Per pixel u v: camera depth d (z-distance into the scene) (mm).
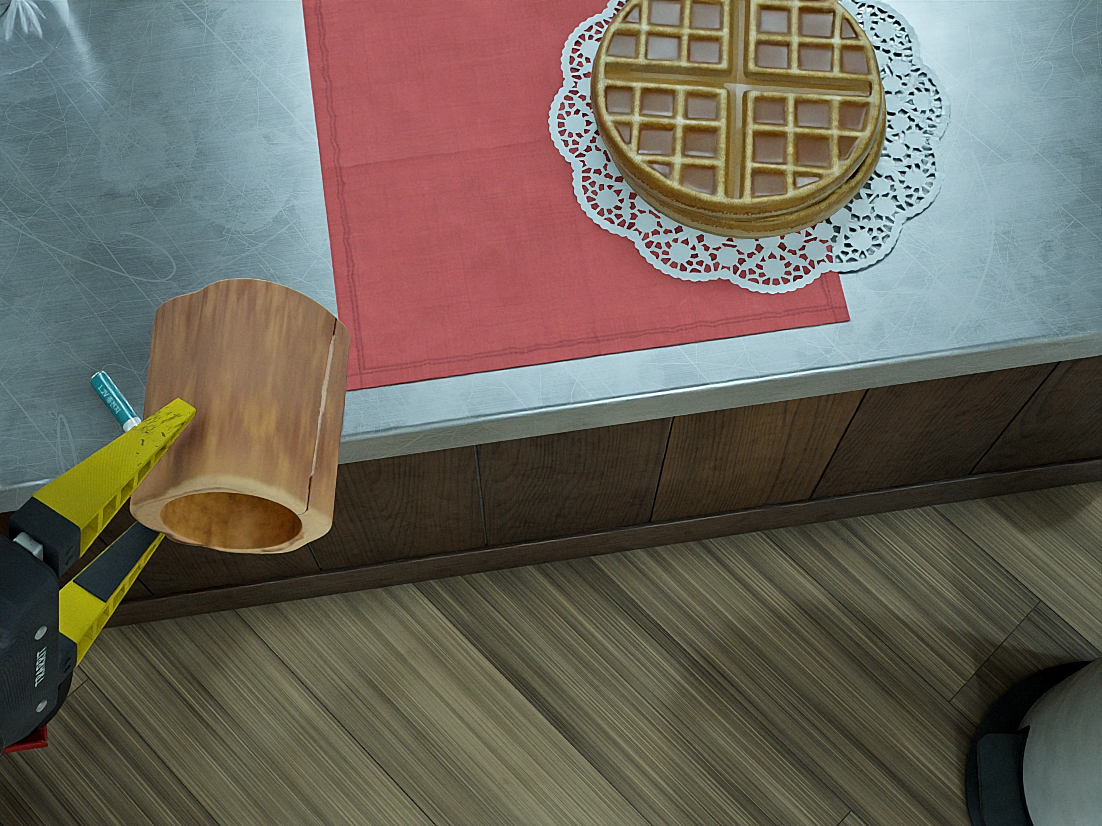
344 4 957
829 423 1554
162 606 1770
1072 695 1585
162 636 1818
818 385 882
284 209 902
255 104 930
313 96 931
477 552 1767
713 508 1770
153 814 1738
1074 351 896
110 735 1772
